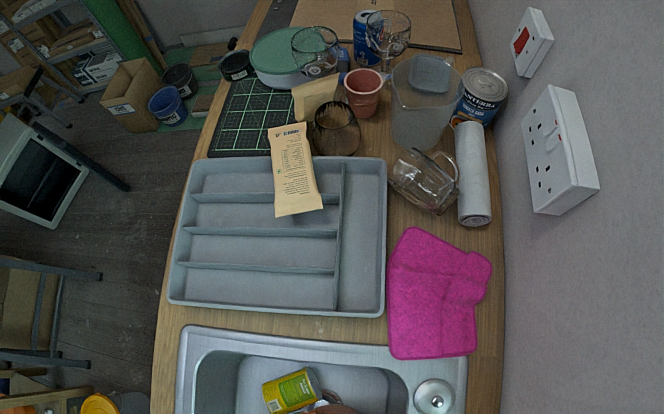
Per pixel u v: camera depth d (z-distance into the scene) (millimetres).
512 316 462
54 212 1428
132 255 1440
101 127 1647
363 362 468
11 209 1105
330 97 452
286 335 478
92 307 1373
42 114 1721
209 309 486
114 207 1504
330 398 614
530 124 349
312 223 516
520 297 442
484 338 478
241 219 518
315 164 514
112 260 1433
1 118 1508
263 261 502
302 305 486
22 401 803
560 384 310
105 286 1400
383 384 622
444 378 462
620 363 221
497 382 462
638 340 203
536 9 336
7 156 969
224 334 473
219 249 506
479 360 471
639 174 210
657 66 166
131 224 1480
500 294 495
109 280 1408
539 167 332
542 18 330
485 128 544
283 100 577
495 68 541
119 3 1145
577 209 309
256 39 621
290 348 471
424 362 468
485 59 594
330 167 522
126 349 1328
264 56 536
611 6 200
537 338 379
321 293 491
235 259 502
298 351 470
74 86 1591
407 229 516
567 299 321
